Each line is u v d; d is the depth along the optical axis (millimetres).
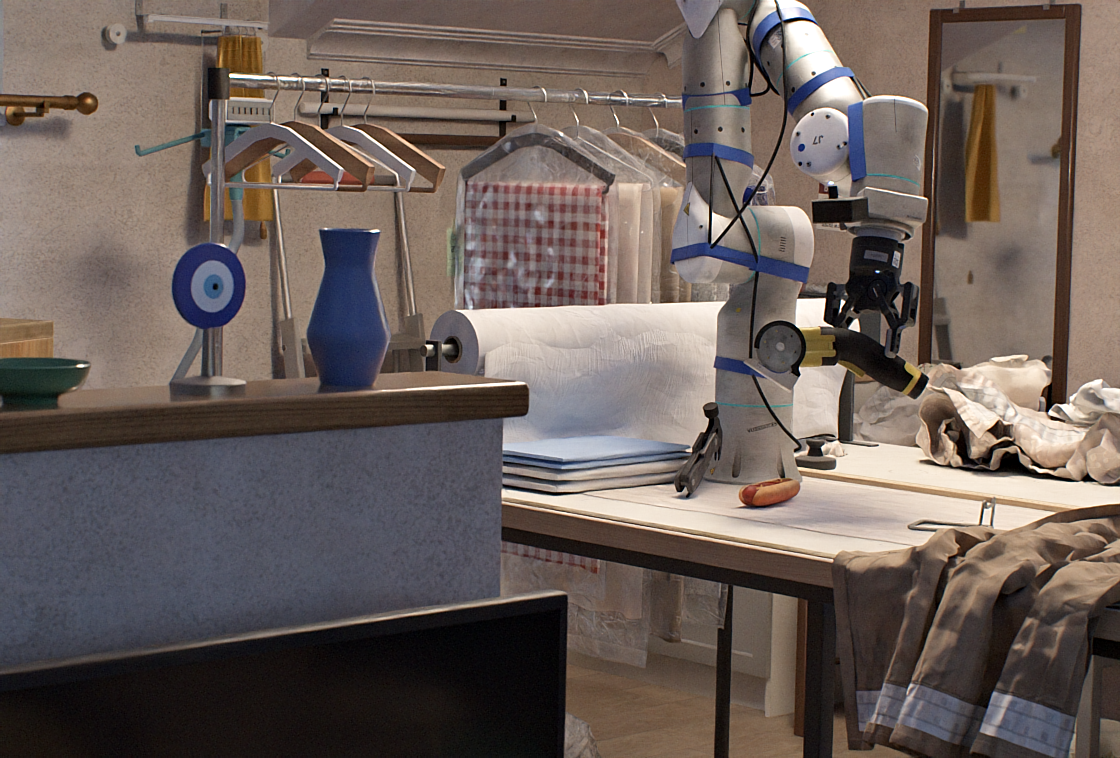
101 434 1772
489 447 2054
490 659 1841
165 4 5915
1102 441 3840
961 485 3819
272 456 1898
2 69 5593
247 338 6157
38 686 1570
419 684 1794
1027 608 2816
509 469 3661
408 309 6513
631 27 6750
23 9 5648
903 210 3399
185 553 1848
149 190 5923
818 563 3064
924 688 2820
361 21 6187
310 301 6285
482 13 6356
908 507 3547
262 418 1870
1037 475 3969
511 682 1858
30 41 5667
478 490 2049
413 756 1795
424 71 6490
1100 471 3863
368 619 1762
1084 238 5957
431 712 1804
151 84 5904
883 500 3616
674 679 6532
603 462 3647
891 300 3427
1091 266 5946
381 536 1980
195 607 1858
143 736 1629
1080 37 5943
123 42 5841
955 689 2808
